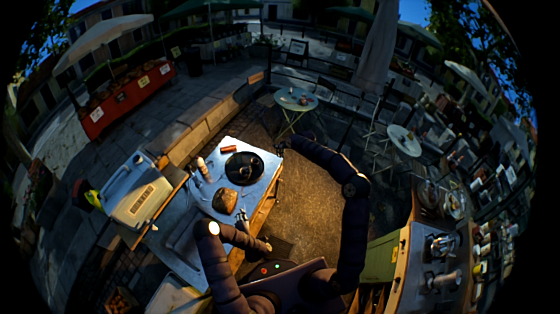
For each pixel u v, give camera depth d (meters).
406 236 0.774
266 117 2.920
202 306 0.901
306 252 1.484
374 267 0.948
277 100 1.993
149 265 1.216
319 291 0.447
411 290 0.472
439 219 0.747
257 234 1.611
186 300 0.804
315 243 1.547
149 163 0.575
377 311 0.581
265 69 3.303
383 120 2.919
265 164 1.237
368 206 0.420
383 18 0.875
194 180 1.013
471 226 0.434
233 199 0.984
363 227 0.405
